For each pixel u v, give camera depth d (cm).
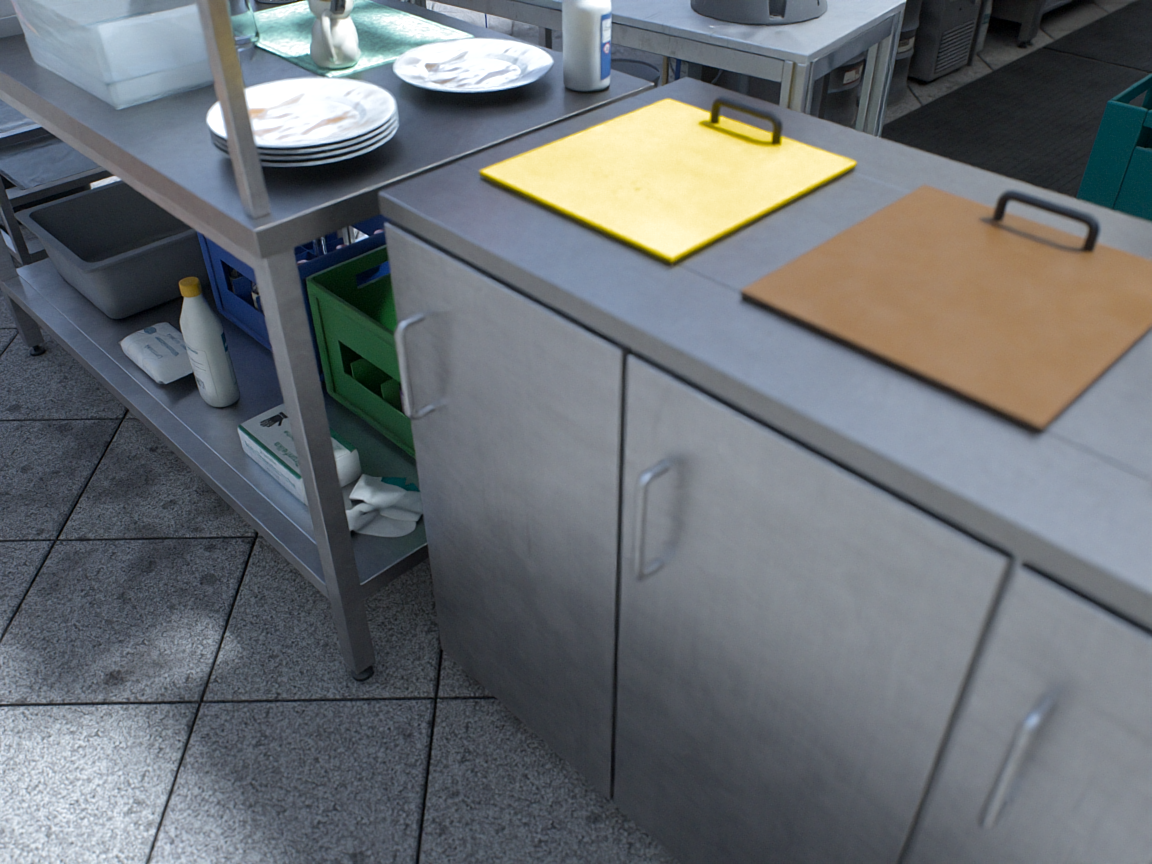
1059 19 468.3
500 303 110.1
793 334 94.6
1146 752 74.4
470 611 153.2
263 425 184.8
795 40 165.6
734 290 101.2
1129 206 238.5
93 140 145.3
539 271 104.4
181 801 156.9
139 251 217.8
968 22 399.8
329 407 199.9
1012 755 78.8
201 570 195.7
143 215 251.6
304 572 167.7
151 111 148.7
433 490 143.8
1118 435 82.4
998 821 89.1
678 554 106.7
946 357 89.9
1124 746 75.6
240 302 215.9
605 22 148.2
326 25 154.3
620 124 133.3
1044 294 98.3
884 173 122.7
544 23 189.2
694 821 130.6
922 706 89.7
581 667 134.6
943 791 92.7
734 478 94.6
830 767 103.8
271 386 205.7
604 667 129.9
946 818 94.1
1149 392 87.0
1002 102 385.3
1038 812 85.1
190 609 187.8
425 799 157.9
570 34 149.0
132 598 190.1
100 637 182.7
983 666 82.3
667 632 115.1
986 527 76.6
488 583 144.2
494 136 140.4
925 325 94.0
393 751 163.5
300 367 133.9
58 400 239.8
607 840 151.2
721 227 109.9
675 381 94.7
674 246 106.6
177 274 229.3
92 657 179.2
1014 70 412.7
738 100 142.3
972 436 82.4
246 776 160.2
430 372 128.8
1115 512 75.2
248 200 119.7
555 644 137.2
